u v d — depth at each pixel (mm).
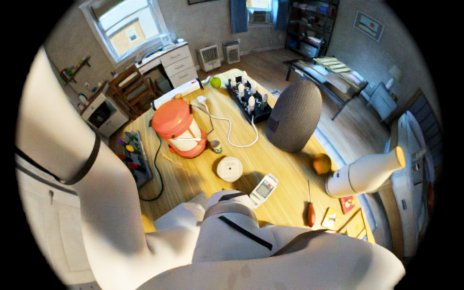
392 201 374
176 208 237
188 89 524
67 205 315
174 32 1192
